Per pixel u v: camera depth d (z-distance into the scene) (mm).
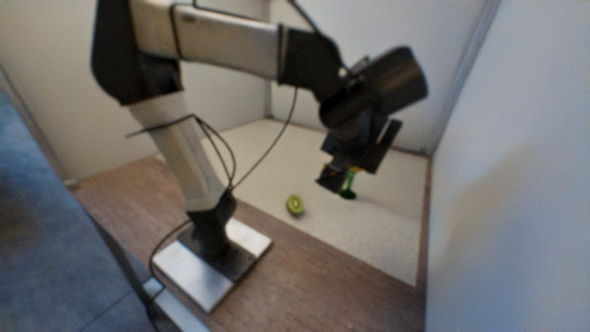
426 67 901
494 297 216
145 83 264
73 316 1092
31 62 547
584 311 130
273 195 675
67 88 616
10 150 2650
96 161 728
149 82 267
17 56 526
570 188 171
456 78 864
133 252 470
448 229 425
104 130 721
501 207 262
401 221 596
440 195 586
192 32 234
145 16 226
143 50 246
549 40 289
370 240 529
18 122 3532
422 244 530
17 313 1092
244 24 222
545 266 169
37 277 1261
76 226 1621
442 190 584
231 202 413
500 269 223
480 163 380
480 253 273
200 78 965
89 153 705
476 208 331
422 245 527
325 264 466
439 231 480
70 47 597
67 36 586
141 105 281
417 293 419
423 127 1000
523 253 198
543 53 293
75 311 1113
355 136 281
